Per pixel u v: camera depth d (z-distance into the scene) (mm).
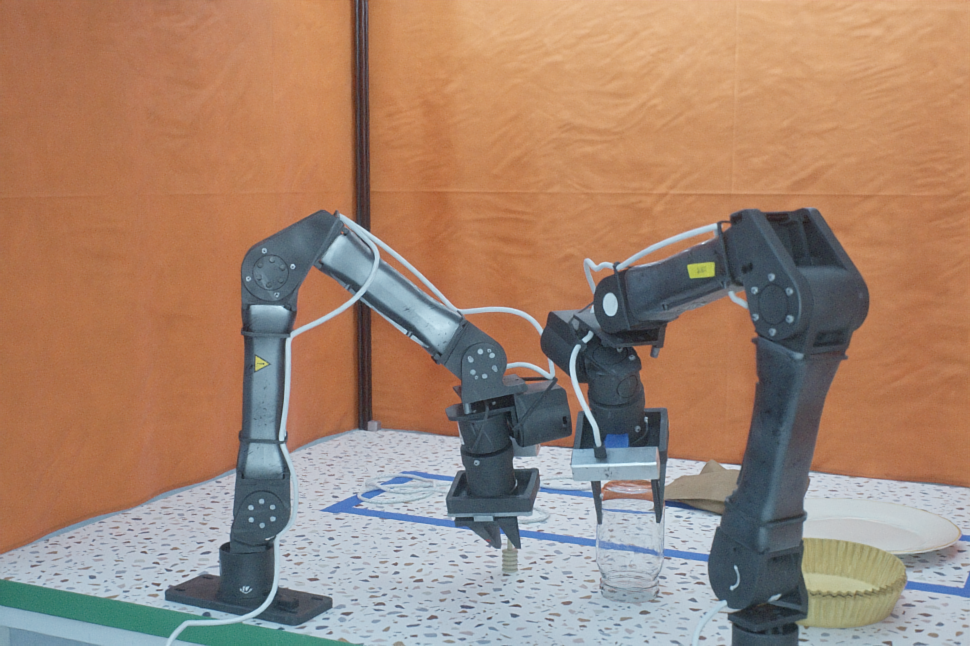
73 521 1744
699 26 2064
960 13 1899
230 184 2019
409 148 2325
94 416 1770
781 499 1127
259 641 1354
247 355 1368
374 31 2319
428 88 2295
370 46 2326
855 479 2011
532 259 2230
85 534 1696
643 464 1293
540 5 2176
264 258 1339
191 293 1941
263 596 1397
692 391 2133
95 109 1735
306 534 1697
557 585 1488
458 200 2283
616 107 2149
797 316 1054
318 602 1396
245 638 1362
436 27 2272
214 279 1988
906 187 1949
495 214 2263
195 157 1929
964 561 1583
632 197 2154
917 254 1956
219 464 2030
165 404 1911
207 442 1993
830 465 2052
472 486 1451
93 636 1469
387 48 2313
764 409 1116
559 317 1368
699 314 2114
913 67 1927
